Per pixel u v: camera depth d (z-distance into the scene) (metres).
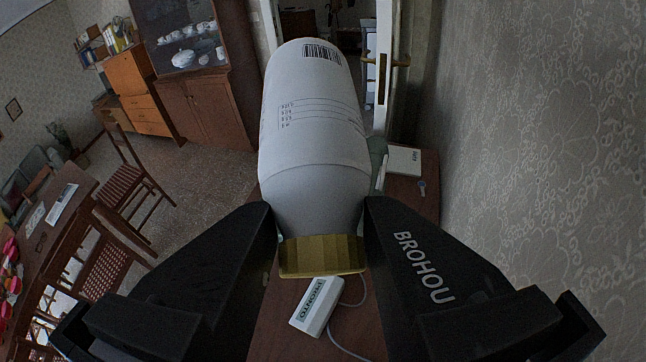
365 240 0.106
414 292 0.050
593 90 0.072
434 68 0.903
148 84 1.701
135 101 1.973
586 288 0.063
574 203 0.095
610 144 0.061
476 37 0.335
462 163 0.406
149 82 1.705
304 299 0.381
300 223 0.094
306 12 3.179
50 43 1.546
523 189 0.175
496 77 0.257
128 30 1.536
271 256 0.100
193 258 0.068
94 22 1.751
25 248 0.585
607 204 0.061
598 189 0.071
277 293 0.410
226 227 0.087
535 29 0.137
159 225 1.600
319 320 0.325
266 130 0.111
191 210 1.676
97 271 0.843
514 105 0.205
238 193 1.747
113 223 1.029
